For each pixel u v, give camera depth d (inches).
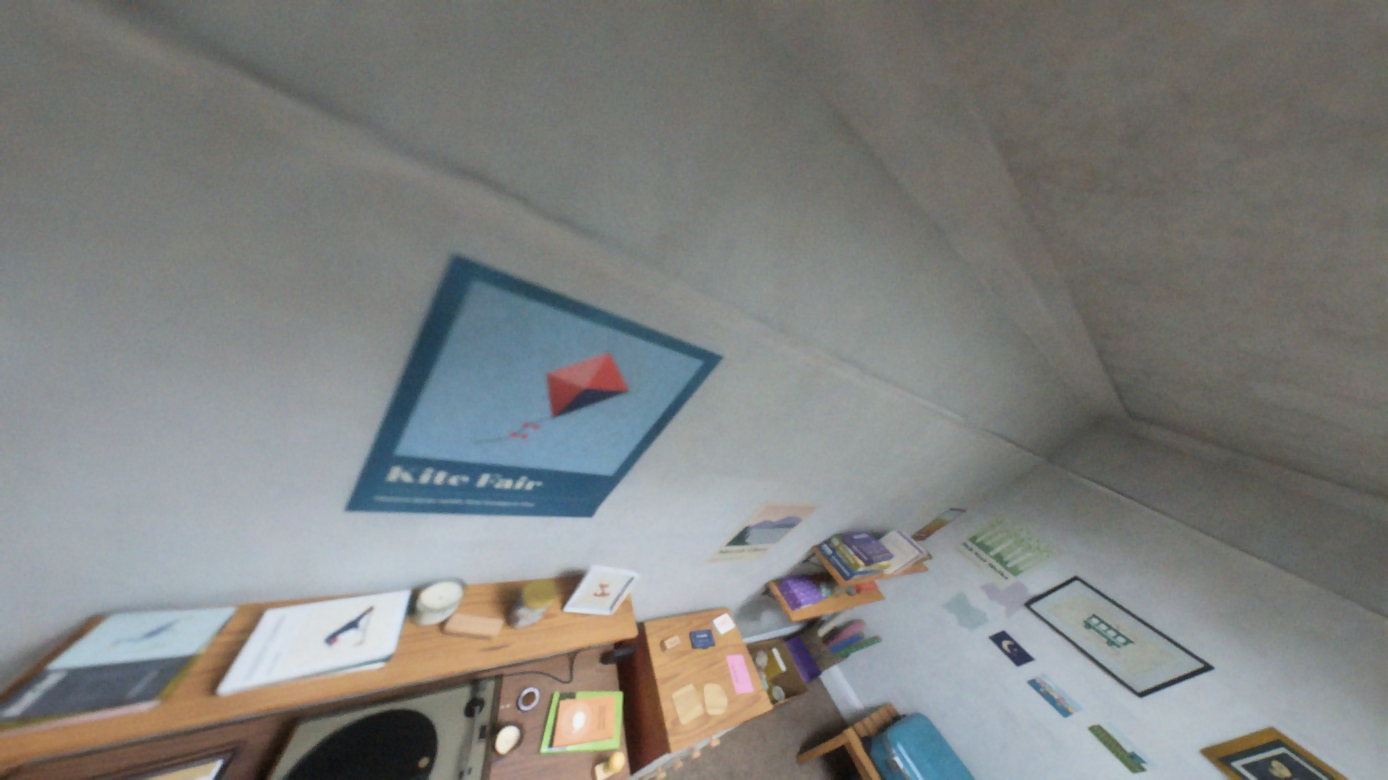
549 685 42.35
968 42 13.55
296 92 11.06
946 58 14.43
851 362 29.43
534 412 21.63
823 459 38.65
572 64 12.75
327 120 11.10
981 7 12.24
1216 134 12.76
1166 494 57.33
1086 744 53.85
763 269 20.88
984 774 60.55
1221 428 45.25
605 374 21.65
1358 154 11.45
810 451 36.55
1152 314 26.40
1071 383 49.05
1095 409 60.53
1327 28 9.19
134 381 14.18
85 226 11.30
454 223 14.49
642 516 33.41
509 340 18.27
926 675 71.71
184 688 19.16
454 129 12.77
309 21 10.34
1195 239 17.78
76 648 18.11
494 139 13.30
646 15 12.61
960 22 13.00
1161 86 12.09
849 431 36.69
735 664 48.55
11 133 9.84
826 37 14.48
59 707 16.40
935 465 51.86
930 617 74.97
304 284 14.09
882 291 25.42
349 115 11.72
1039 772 56.20
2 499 15.18
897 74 15.61
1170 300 23.70
